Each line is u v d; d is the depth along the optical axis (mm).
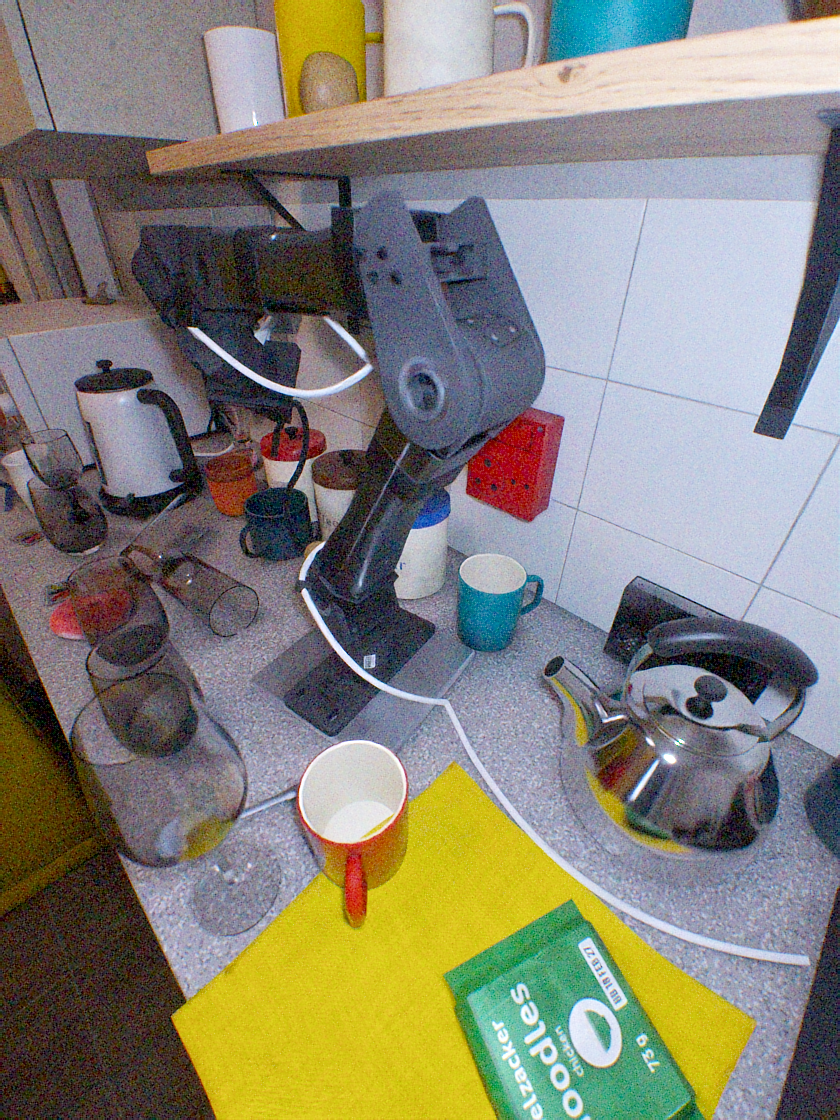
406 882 376
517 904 366
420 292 231
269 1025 307
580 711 402
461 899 366
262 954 338
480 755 471
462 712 512
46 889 1134
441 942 346
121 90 536
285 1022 308
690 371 419
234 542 771
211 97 599
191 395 1061
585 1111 255
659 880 381
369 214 230
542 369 283
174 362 1007
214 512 848
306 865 388
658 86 202
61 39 484
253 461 976
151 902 363
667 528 496
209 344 412
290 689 507
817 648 439
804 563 418
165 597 659
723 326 387
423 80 333
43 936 1056
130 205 1082
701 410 426
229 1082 284
